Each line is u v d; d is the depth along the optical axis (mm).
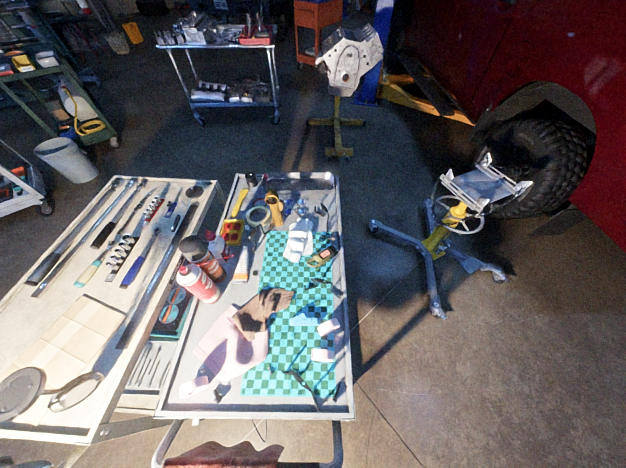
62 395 554
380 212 2156
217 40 2360
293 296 795
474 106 2208
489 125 2102
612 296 1686
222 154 2670
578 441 1204
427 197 2284
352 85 2006
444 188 2366
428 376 1371
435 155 2708
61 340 701
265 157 2645
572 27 1360
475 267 1512
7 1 3591
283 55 4731
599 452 1180
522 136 1701
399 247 1922
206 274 747
